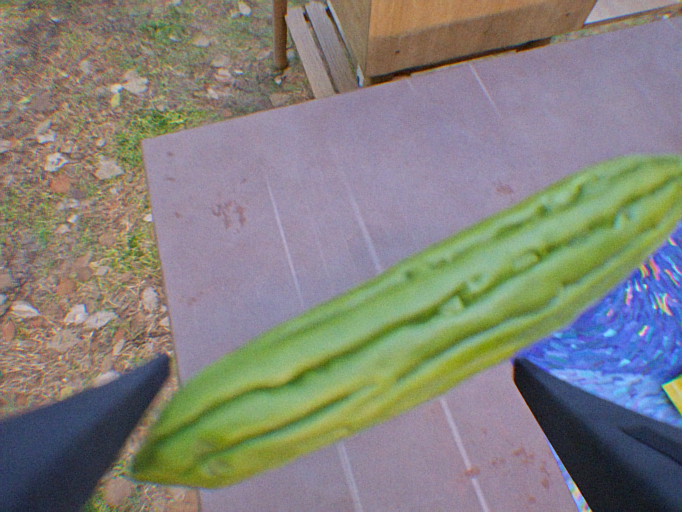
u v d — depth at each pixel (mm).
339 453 347
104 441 95
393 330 107
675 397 358
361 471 342
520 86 507
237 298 397
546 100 499
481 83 507
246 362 109
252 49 1696
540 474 343
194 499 1077
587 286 115
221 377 109
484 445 351
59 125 1535
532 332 115
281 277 406
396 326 107
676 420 360
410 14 633
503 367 376
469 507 333
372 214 435
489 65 519
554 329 117
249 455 103
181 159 458
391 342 105
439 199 443
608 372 375
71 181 1440
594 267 114
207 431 103
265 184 447
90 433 90
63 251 1342
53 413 93
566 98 500
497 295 108
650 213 121
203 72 1646
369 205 439
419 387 107
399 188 448
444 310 108
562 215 115
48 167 1461
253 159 459
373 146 468
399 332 106
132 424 108
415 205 440
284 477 339
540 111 492
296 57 1683
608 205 118
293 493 335
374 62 694
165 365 128
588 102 498
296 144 468
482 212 438
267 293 400
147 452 112
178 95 1599
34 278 1302
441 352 108
